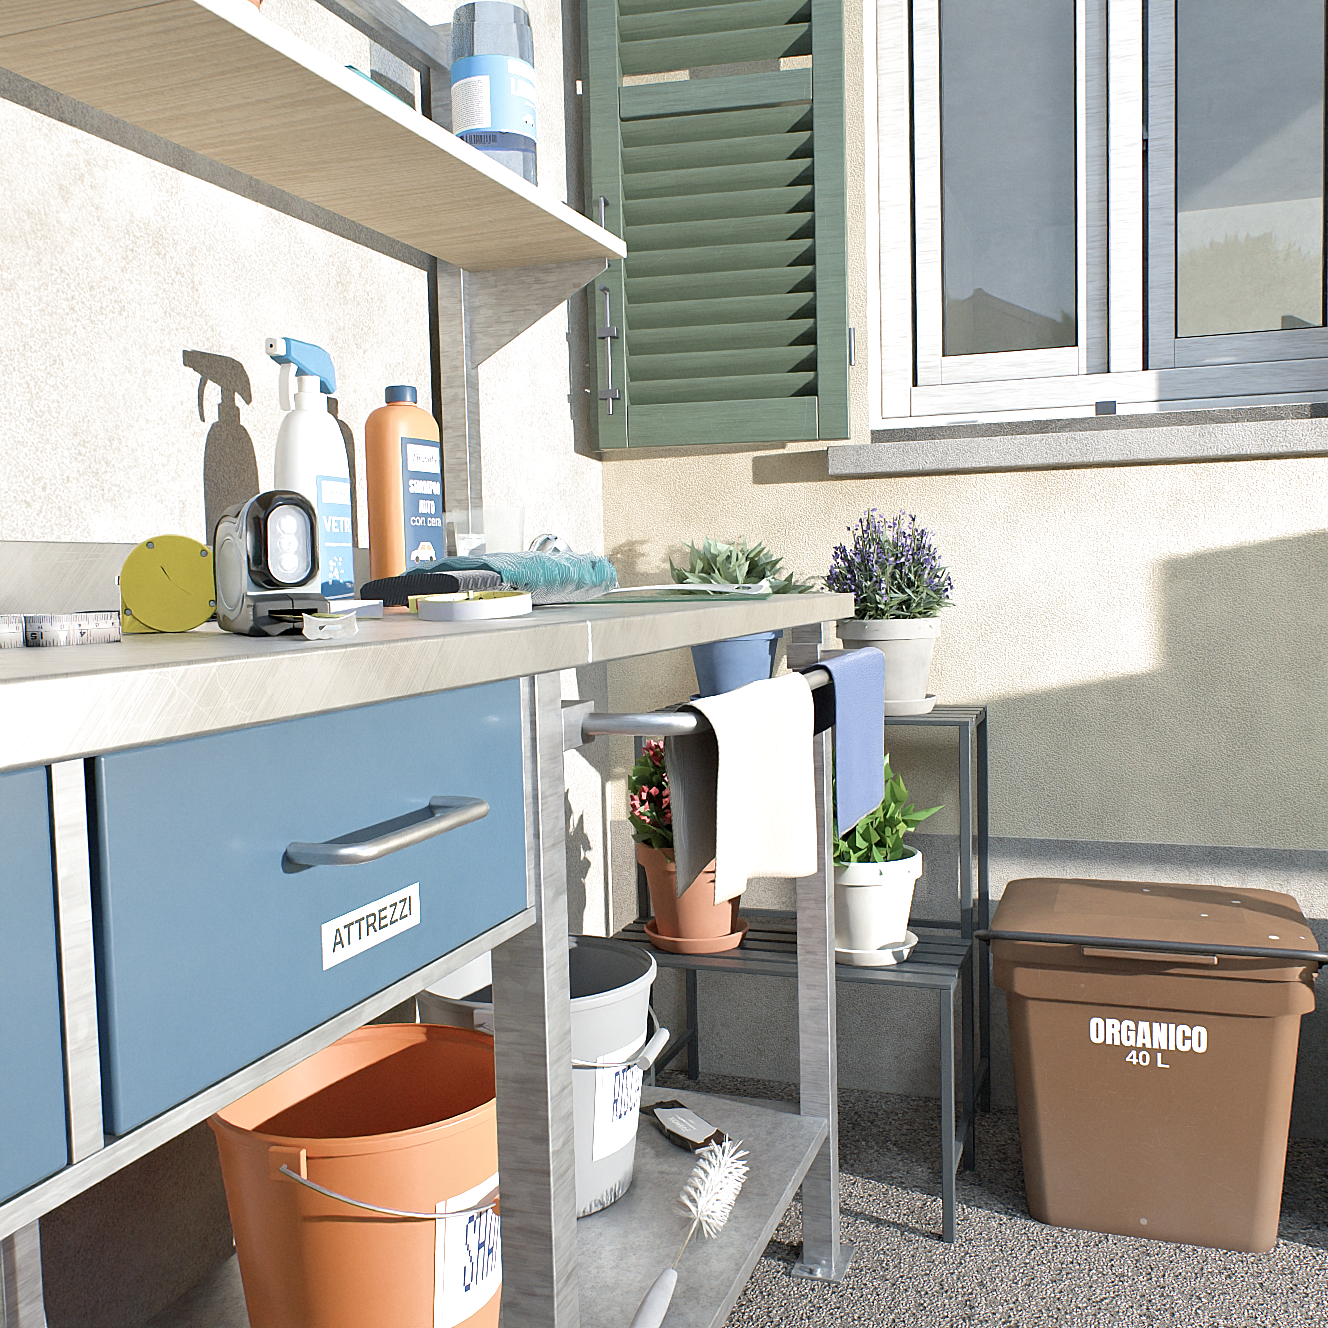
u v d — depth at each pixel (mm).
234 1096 575
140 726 472
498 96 1574
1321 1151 1984
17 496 1125
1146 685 2067
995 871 2159
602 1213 1430
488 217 1507
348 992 652
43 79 1068
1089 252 2173
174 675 488
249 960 580
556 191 2168
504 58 1574
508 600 920
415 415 1492
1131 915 1761
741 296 2164
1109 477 2064
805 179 2123
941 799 2186
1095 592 2083
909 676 1988
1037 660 2119
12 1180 458
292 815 609
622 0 2152
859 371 2183
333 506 1335
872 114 2216
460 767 760
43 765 433
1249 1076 1666
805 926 1655
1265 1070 1658
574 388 2236
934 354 2268
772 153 2129
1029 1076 1761
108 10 944
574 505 2235
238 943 573
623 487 2337
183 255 1321
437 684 671
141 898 517
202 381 1348
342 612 958
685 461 2295
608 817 2376
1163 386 2131
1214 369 2104
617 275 2174
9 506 1117
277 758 599
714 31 2140
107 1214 1222
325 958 633
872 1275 1666
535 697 852
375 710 676
